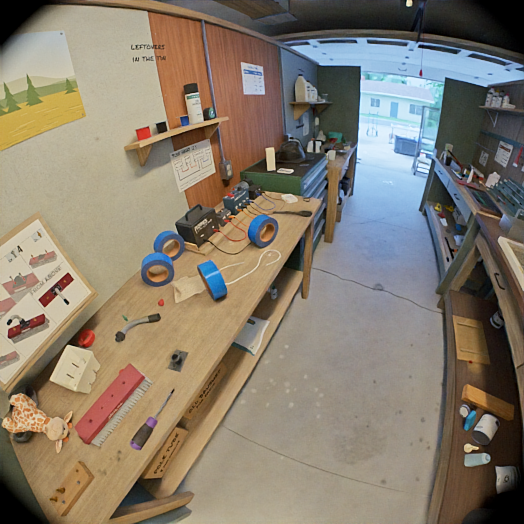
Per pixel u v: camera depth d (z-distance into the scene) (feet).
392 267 6.527
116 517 1.005
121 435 1.332
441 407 3.198
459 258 4.495
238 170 4.676
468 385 2.680
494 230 2.901
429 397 3.440
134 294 2.641
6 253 1.230
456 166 5.785
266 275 2.730
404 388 3.740
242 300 2.464
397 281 6.062
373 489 2.366
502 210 3.510
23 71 0.864
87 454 1.141
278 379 4.347
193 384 1.749
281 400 3.984
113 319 2.334
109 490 0.949
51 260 1.603
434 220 7.053
